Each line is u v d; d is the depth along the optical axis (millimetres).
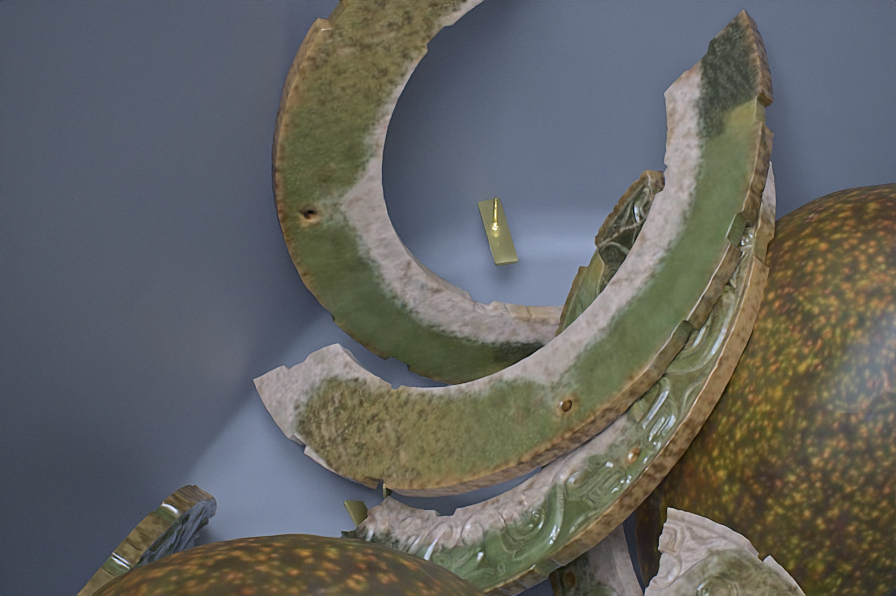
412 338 404
